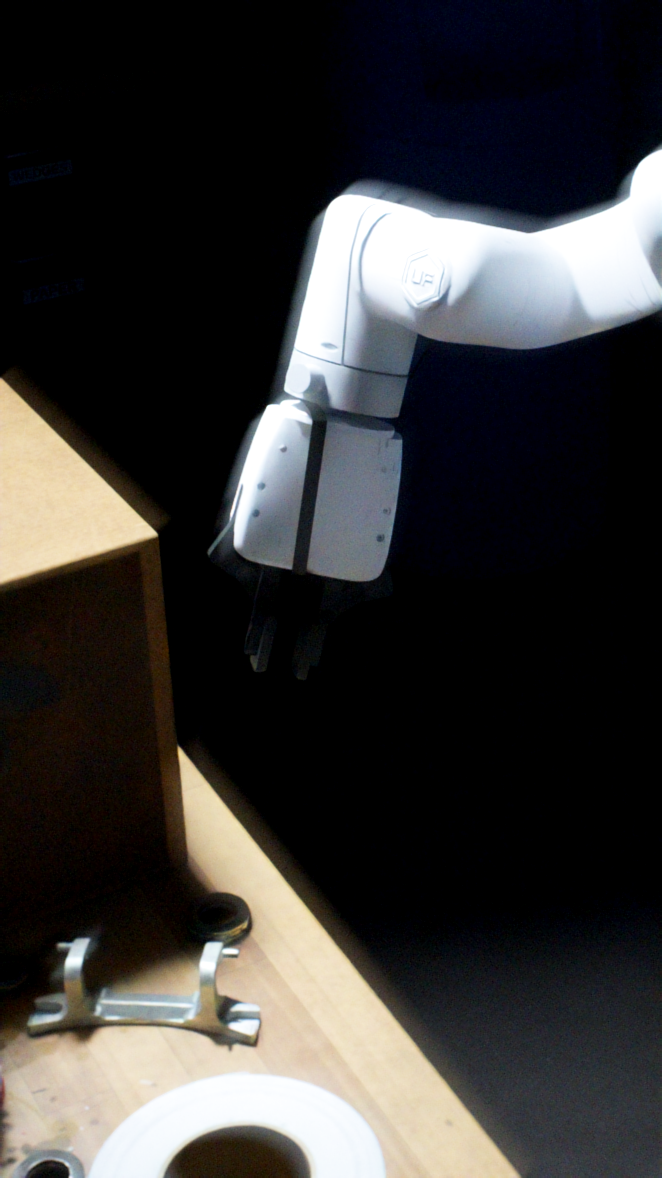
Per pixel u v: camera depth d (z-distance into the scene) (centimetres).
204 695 324.3
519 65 323.5
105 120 304.4
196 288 323.7
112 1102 131.8
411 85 312.7
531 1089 254.5
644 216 124.4
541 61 324.6
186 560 350.3
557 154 320.6
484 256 130.0
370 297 134.6
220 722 318.3
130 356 322.8
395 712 320.5
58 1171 126.9
